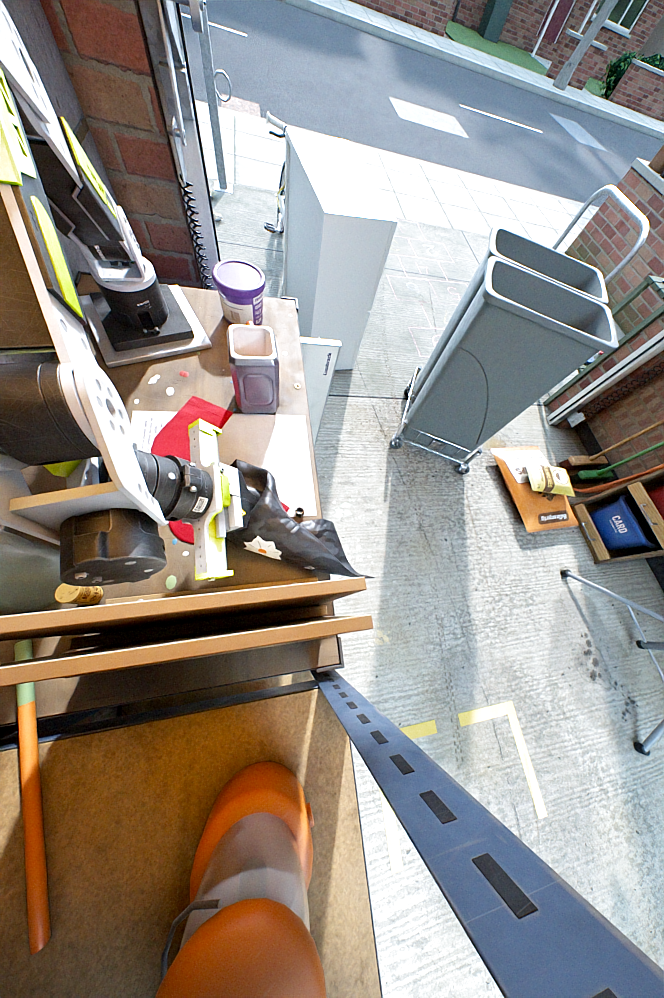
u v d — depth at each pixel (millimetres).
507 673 1295
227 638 159
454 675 1246
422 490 1602
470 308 1031
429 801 123
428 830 108
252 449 462
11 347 139
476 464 1760
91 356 172
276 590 174
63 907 247
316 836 297
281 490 443
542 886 83
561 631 1430
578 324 1051
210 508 277
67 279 156
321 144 1322
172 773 294
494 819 109
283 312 609
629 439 1621
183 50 563
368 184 1256
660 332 1450
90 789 278
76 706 300
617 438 1837
